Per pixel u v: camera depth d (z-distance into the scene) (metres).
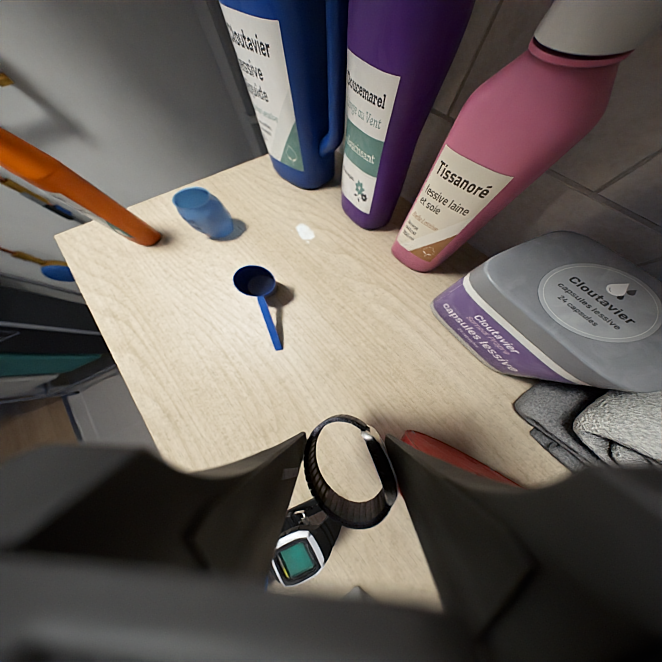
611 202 0.155
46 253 0.645
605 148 0.140
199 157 0.607
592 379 0.126
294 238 0.283
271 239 0.284
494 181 0.127
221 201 0.313
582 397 0.173
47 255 0.651
